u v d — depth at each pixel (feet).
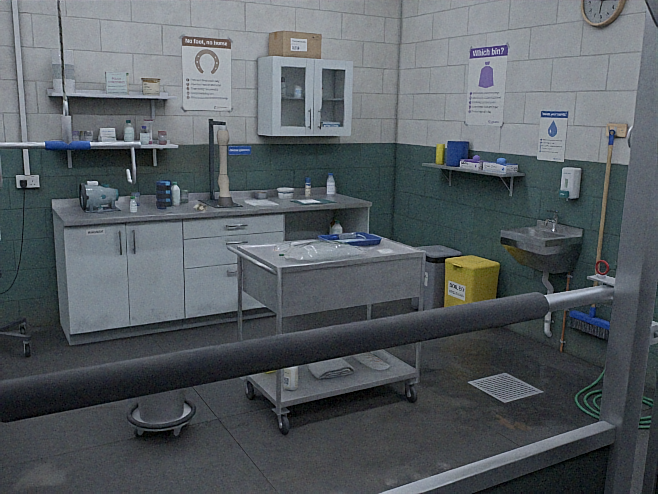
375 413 11.618
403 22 19.102
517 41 15.279
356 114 19.064
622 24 12.838
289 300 10.360
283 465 9.859
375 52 18.985
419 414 11.616
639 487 9.480
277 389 10.549
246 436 10.706
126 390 4.303
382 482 9.465
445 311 5.695
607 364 6.847
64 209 15.161
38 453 10.048
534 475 6.363
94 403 4.240
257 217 16.022
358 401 12.082
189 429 10.897
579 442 6.538
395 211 20.265
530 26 14.896
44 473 9.508
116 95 14.864
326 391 11.154
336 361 12.025
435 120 18.178
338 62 17.343
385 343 5.330
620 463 6.859
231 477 9.510
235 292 16.112
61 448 10.208
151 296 15.063
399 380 11.811
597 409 11.966
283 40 16.513
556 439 6.506
